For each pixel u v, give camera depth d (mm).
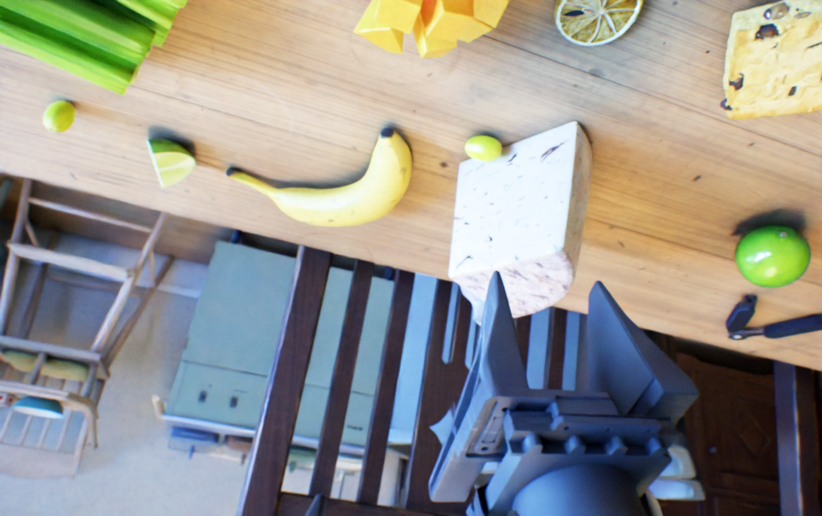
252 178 520
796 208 491
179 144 489
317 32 376
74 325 2304
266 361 1989
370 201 488
